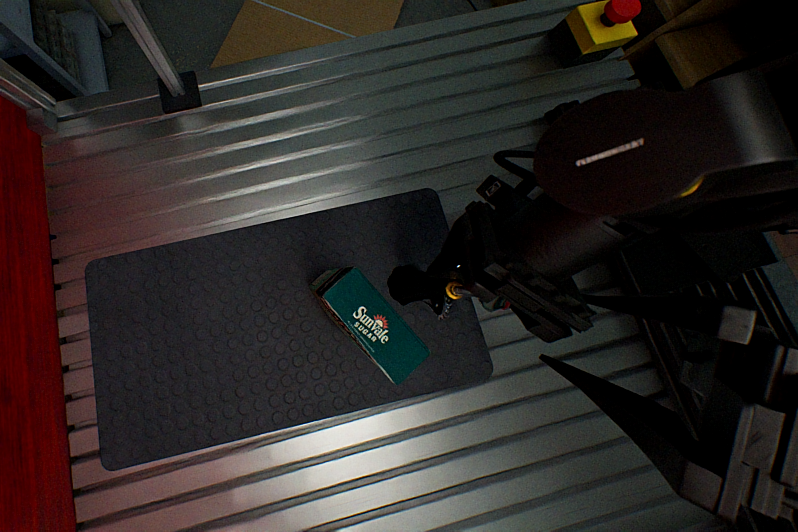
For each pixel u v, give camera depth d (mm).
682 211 167
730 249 378
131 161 449
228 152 452
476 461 373
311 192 440
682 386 370
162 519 361
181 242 423
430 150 454
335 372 391
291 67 483
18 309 353
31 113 435
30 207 406
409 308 407
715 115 112
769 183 125
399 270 404
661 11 888
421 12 1432
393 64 482
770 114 105
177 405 383
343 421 385
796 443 133
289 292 410
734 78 109
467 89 473
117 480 380
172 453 373
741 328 147
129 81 1359
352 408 383
